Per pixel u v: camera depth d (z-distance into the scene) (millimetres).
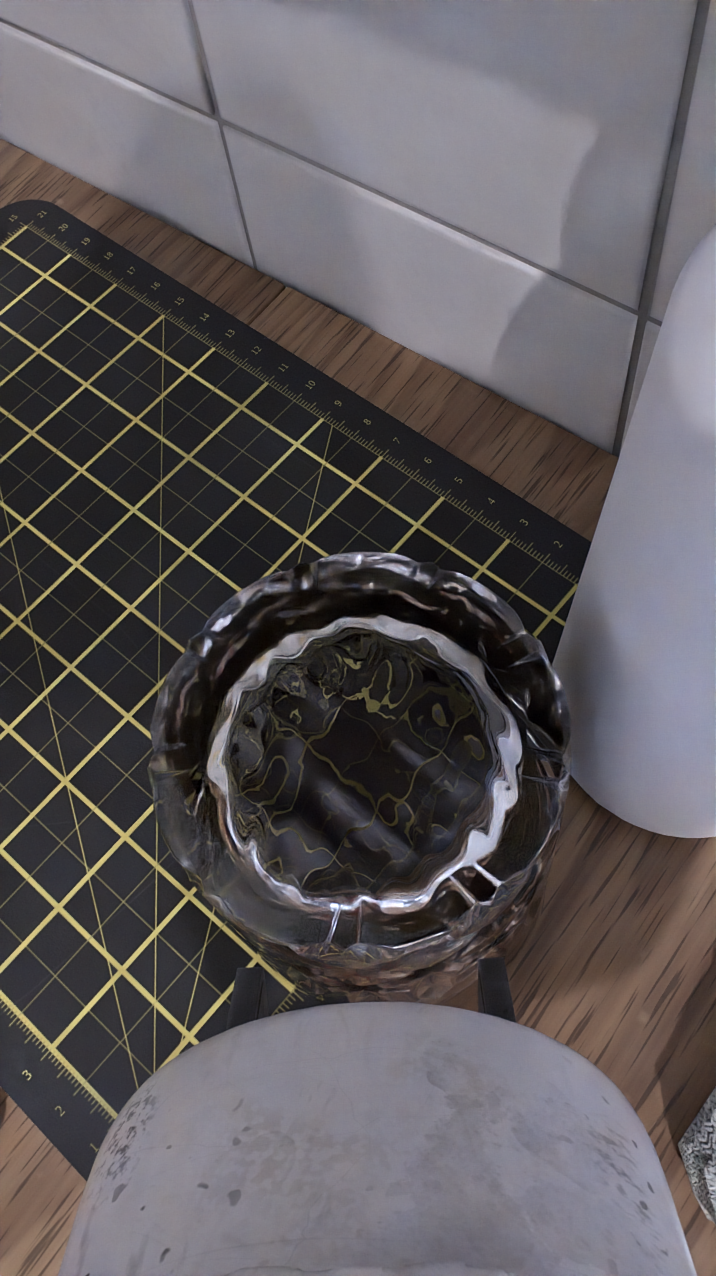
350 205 328
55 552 338
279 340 372
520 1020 267
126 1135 129
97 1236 116
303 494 339
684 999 265
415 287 339
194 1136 121
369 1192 107
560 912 278
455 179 289
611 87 236
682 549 169
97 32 340
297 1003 271
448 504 332
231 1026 156
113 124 377
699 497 157
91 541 339
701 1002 265
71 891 290
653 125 236
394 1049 127
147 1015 273
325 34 278
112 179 408
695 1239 243
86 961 281
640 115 236
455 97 267
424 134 284
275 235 367
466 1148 114
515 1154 114
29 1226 258
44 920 287
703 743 216
